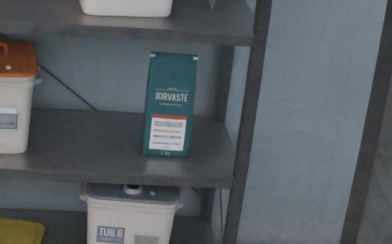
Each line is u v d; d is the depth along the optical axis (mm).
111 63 3127
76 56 3112
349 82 3181
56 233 3226
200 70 3148
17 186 3328
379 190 3932
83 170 2802
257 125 3247
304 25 3082
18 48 2922
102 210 2953
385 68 3157
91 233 3005
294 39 3105
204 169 2861
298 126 3253
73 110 3176
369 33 3100
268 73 3159
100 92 3174
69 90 3167
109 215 2960
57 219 3308
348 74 3168
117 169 2822
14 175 2796
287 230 3447
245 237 3454
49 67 3127
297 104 3215
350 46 3120
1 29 2587
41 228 3224
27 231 3209
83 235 3226
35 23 2580
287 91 3191
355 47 3122
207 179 2820
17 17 2605
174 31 2603
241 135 2754
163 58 2813
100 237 3002
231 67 3095
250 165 3318
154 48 3107
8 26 2583
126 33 2604
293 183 3357
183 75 2814
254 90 2689
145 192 2974
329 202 3398
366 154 3309
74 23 2590
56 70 3133
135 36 2609
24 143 2859
